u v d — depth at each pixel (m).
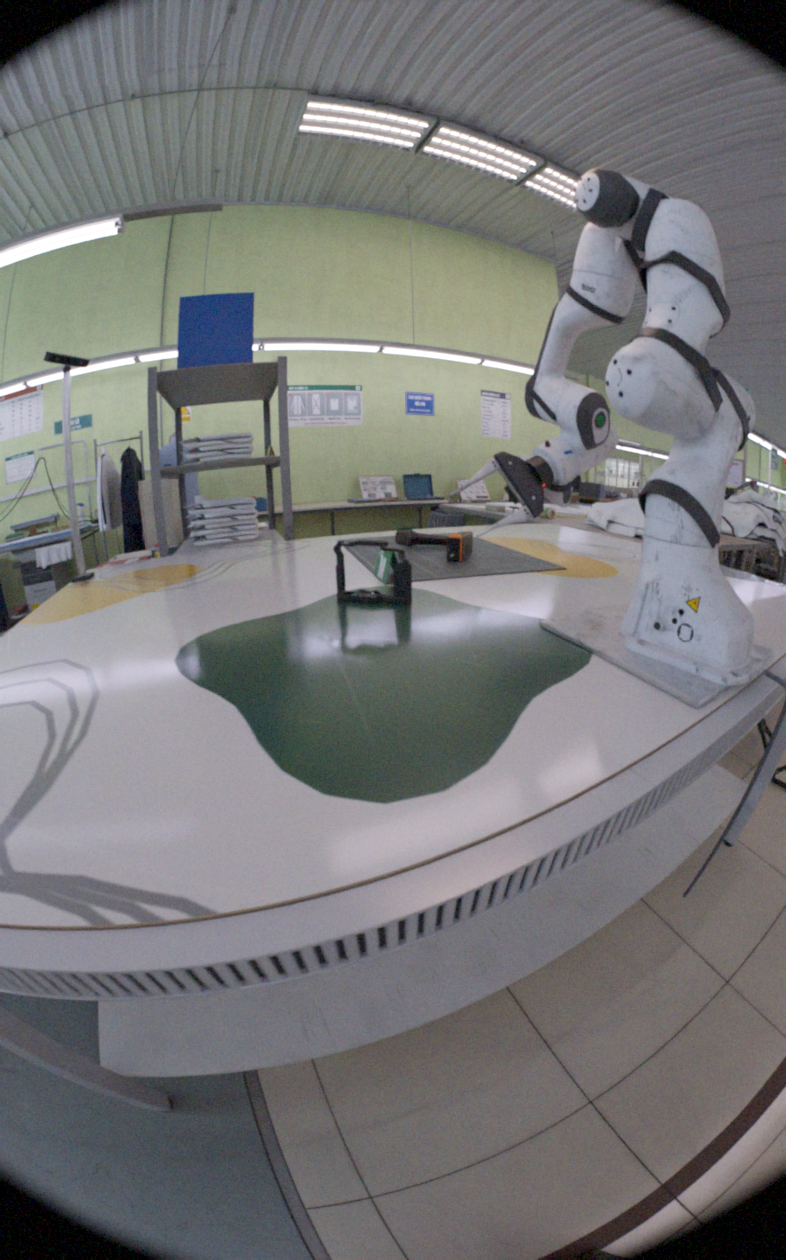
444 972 0.624
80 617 0.678
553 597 0.722
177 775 0.293
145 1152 0.217
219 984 0.165
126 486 2.955
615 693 0.398
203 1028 0.465
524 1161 0.278
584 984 0.696
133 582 0.929
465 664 0.479
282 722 0.372
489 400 5.016
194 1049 0.416
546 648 0.514
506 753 0.322
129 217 0.995
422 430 4.851
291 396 4.177
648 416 0.380
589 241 0.422
